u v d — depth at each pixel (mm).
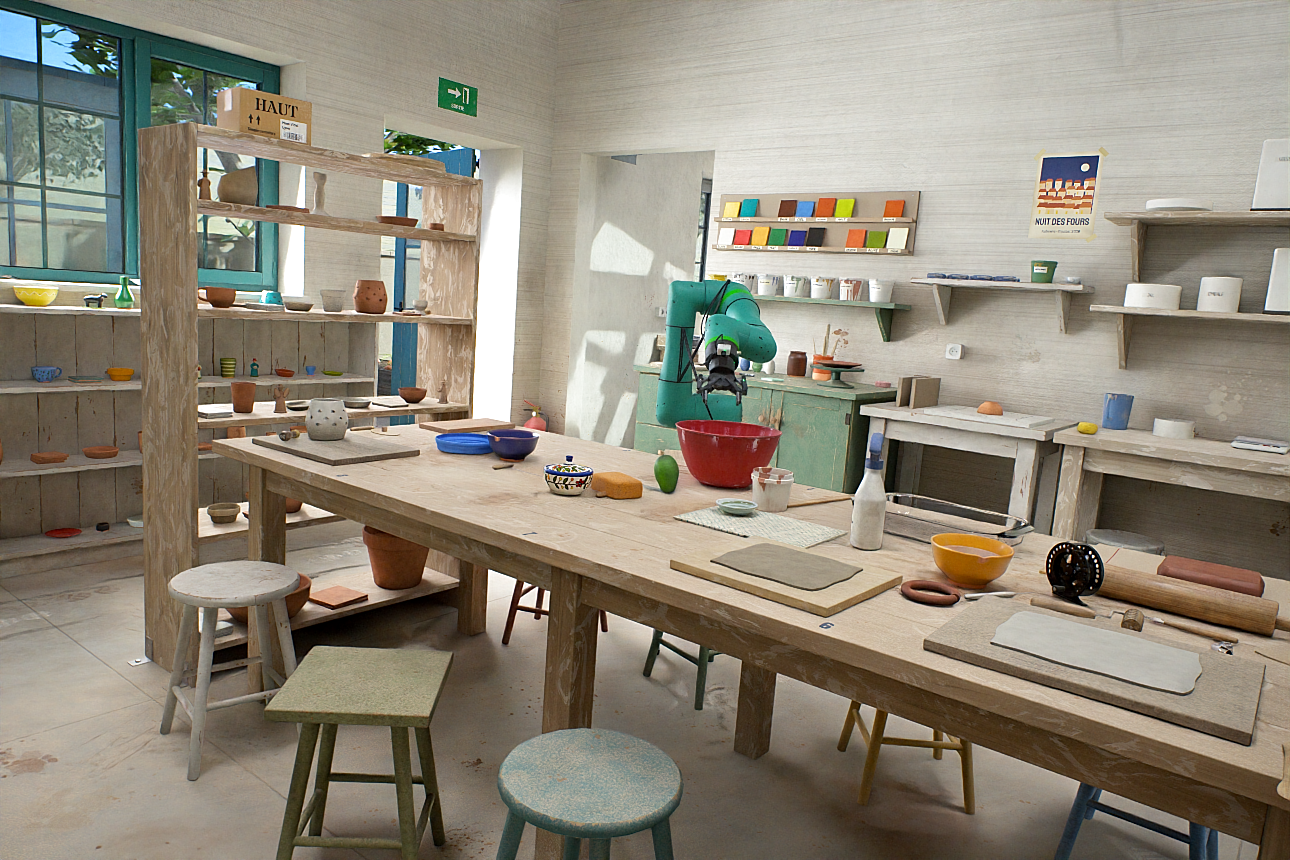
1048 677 1191
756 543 1743
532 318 5702
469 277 3253
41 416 3615
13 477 3570
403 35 4667
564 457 2609
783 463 4081
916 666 1243
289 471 2241
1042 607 1504
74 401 3701
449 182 3177
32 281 3584
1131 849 2156
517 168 5472
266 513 2493
